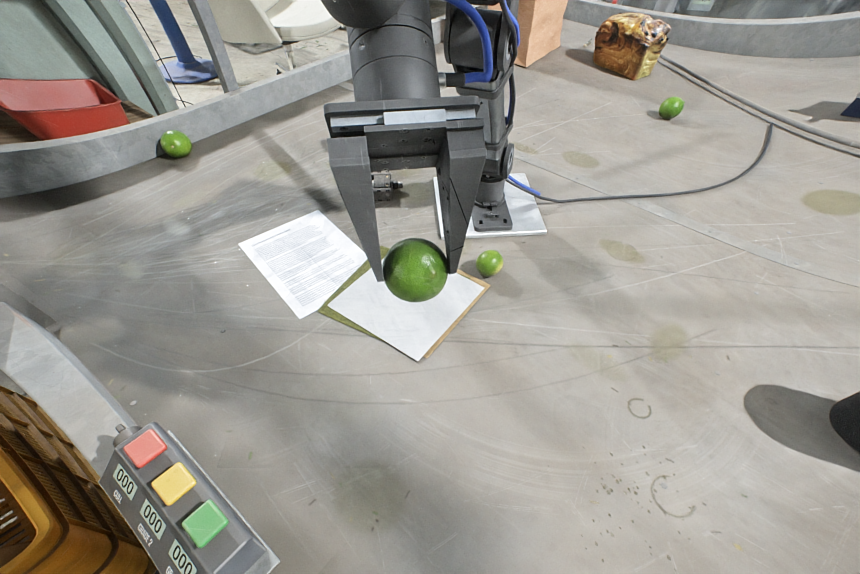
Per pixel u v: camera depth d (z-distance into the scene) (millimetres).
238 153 1046
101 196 922
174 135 991
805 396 622
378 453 559
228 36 2382
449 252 332
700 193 953
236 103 1113
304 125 1142
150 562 898
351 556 481
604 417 596
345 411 598
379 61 292
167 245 823
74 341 673
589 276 778
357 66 303
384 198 920
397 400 609
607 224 878
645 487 534
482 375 638
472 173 296
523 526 503
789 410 607
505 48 533
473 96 290
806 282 772
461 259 806
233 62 3267
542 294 748
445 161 305
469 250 823
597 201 930
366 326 692
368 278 762
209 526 374
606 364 653
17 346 583
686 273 785
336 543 490
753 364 656
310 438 572
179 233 846
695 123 1170
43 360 568
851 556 505
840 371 652
